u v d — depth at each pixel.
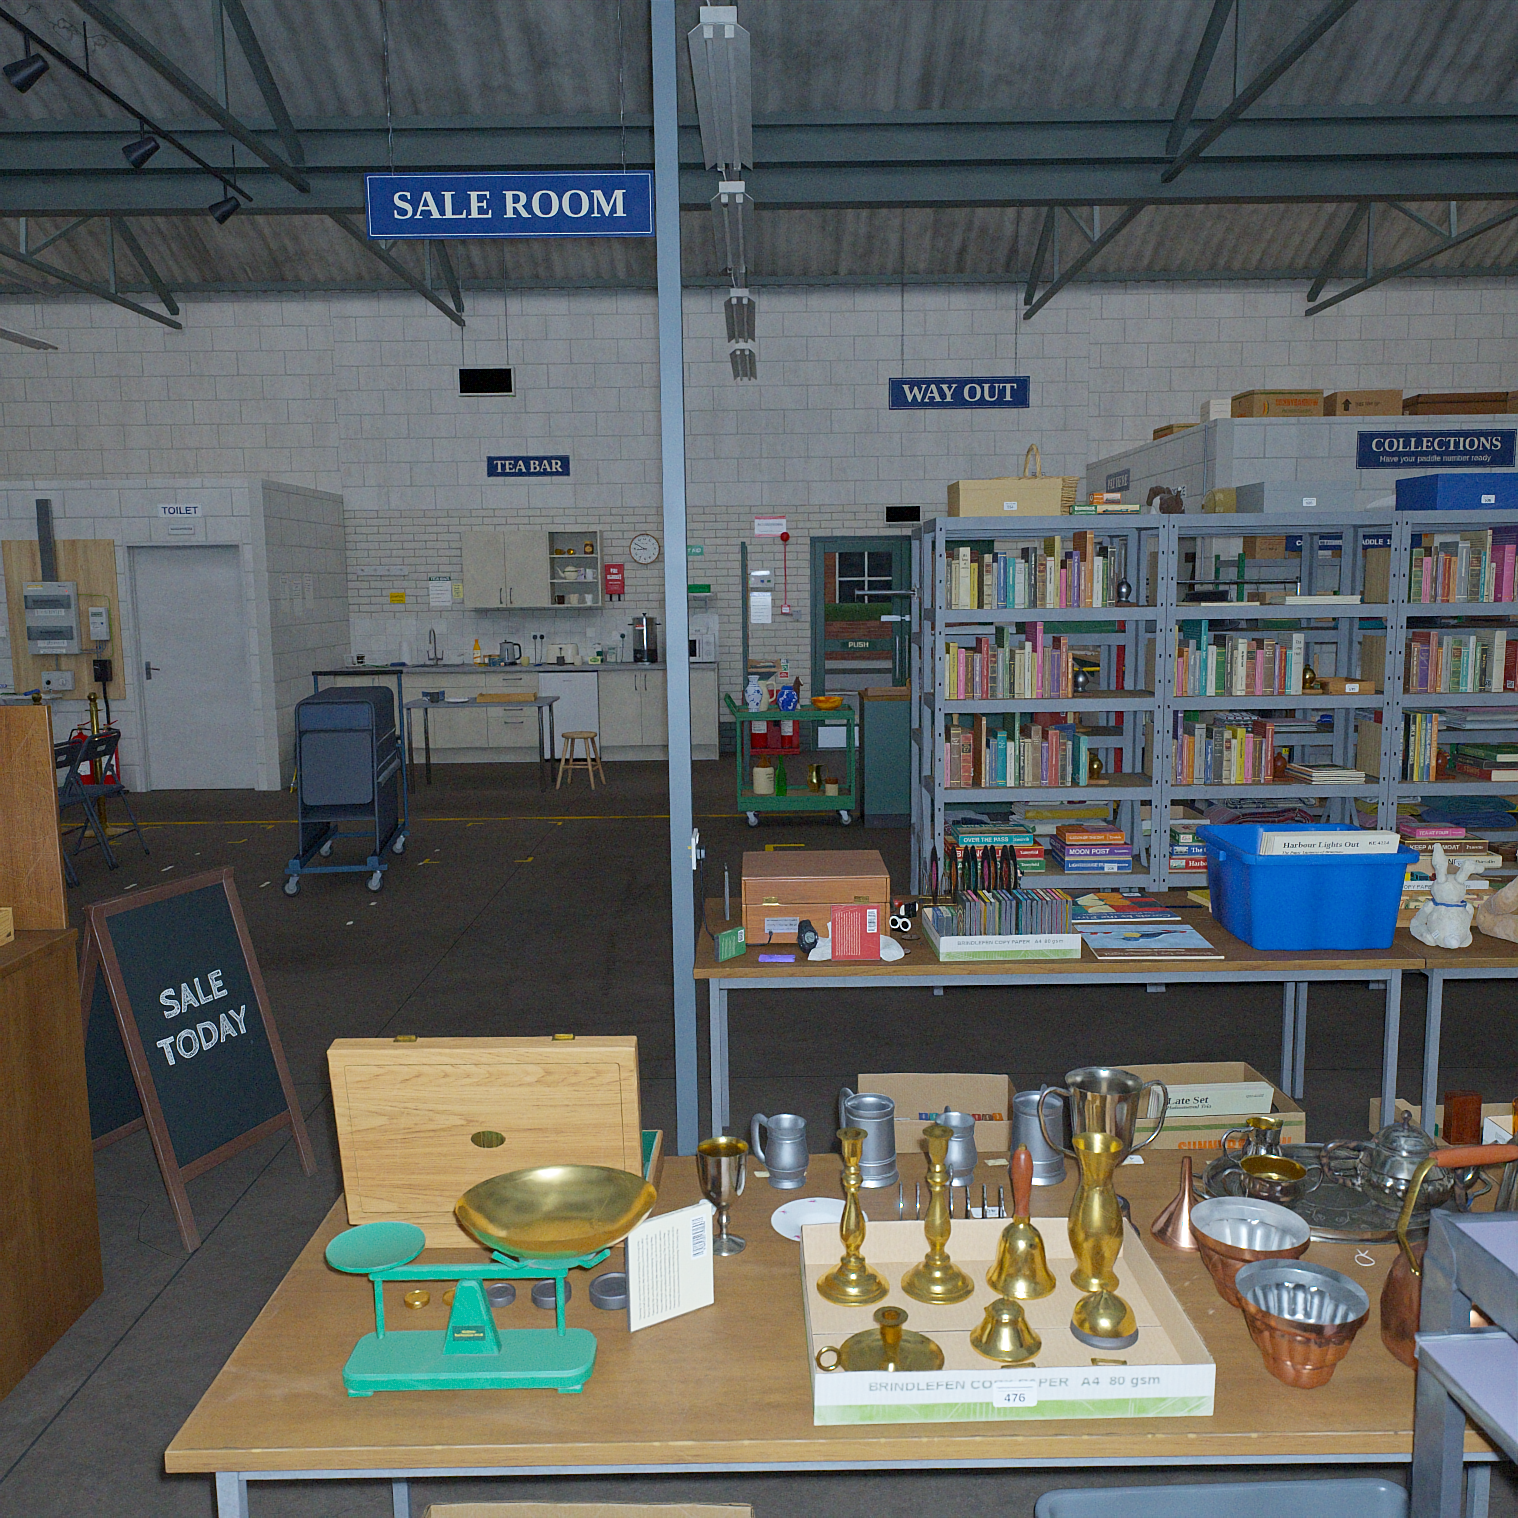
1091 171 8.377
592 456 12.903
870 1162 2.127
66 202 8.364
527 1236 1.626
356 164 8.209
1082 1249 1.796
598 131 8.192
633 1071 1.831
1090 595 5.304
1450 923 3.418
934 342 12.781
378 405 12.827
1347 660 5.688
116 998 3.389
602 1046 1.826
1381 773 5.330
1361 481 9.323
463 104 8.037
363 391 12.810
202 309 12.699
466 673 12.595
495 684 12.610
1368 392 9.575
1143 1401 1.541
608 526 12.994
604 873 7.820
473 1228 1.548
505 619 13.101
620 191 4.184
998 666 5.340
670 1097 4.410
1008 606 5.303
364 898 7.273
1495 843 5.646
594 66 7.769
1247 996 5.390
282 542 11.299
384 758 7.808
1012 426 12.890
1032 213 11.735
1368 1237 1.931
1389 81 7.968
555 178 4.178
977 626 5.764
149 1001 3.486
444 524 12.981
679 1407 1.574
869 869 3.590
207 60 7.688
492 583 12.731
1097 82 7.955
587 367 12.792
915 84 7.910
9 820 3.068
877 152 8.219
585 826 9.339
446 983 5.703
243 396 12.808
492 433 12.869
